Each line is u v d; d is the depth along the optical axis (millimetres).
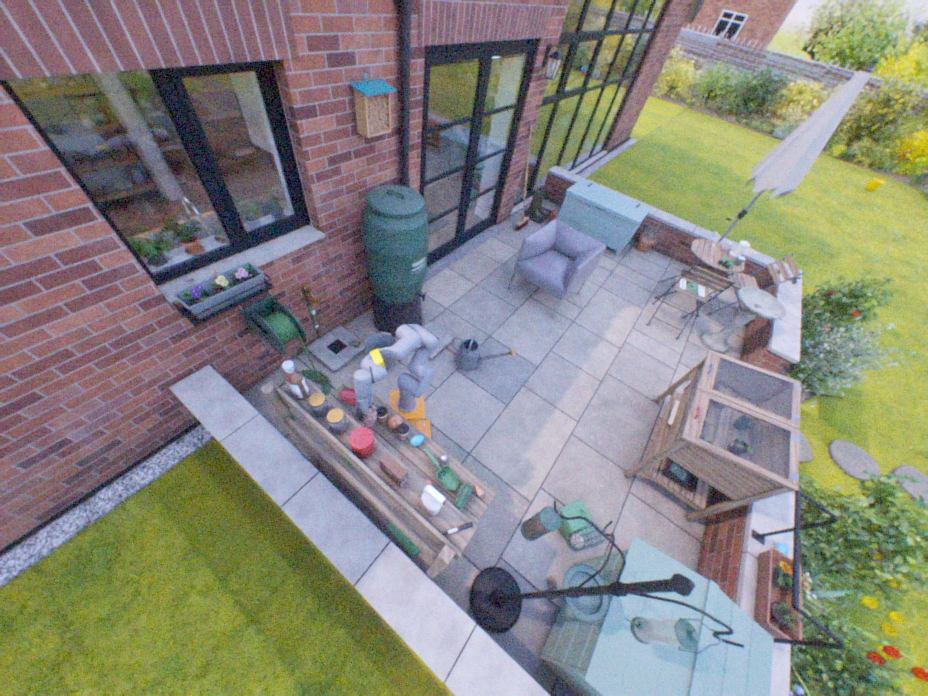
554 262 3662
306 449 1949
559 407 3067
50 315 1528
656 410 3200
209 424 2073
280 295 2504
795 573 1488
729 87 11778
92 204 1437
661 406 3246
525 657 1939
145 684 1730
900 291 5578
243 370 2621
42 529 2048
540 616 2070
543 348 3506
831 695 1969
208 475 2380
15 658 1729
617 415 3100
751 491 2077
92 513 2135
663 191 6906
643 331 3900
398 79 2287
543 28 3241
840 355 3399
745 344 3957
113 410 1991
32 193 1289
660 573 1603
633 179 7047
